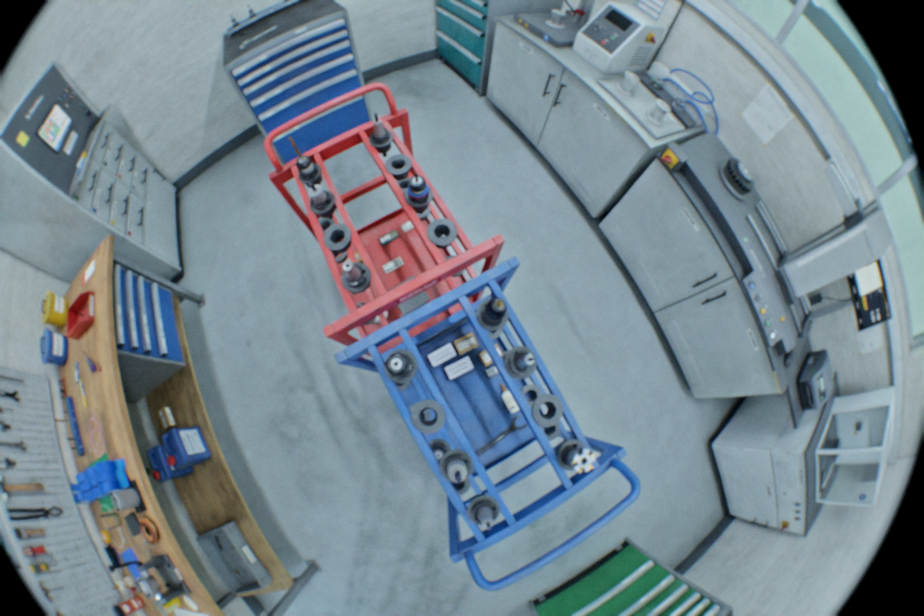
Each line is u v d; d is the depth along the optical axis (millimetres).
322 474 1462
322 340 1646
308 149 1862
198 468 1237
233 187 1931
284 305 1697
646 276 1504
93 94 683
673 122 1099
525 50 1342
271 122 1490
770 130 730
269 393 1569
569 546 540
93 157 818
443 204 882
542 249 1776
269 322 1671
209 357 1614
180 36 903
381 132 905
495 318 731
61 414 613
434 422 739
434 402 741
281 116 1496
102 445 624
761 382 891
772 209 950
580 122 1364
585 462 636
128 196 1188
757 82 637
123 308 930
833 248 448
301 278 1737
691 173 963
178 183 1897
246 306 1696
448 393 1408
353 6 1456
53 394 598
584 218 1834
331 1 1107
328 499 1426
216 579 1041
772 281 791
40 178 392
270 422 1527
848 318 559
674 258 1245
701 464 1414
